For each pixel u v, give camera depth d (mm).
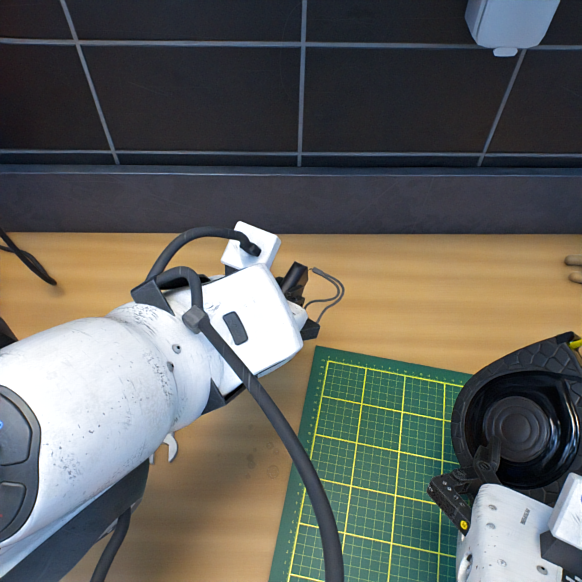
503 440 433
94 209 744
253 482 576
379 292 732
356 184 710
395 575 523
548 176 704
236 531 547
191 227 777
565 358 422
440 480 380
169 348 288
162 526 548
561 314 716
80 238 779
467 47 572
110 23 545
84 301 713
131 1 527
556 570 304
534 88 615
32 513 207
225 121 647
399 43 568
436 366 665
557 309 721
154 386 261
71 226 773
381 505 562
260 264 322
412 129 661
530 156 700
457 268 760
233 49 571
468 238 795
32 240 774
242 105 629
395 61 585
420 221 773
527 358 443
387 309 715
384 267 759
